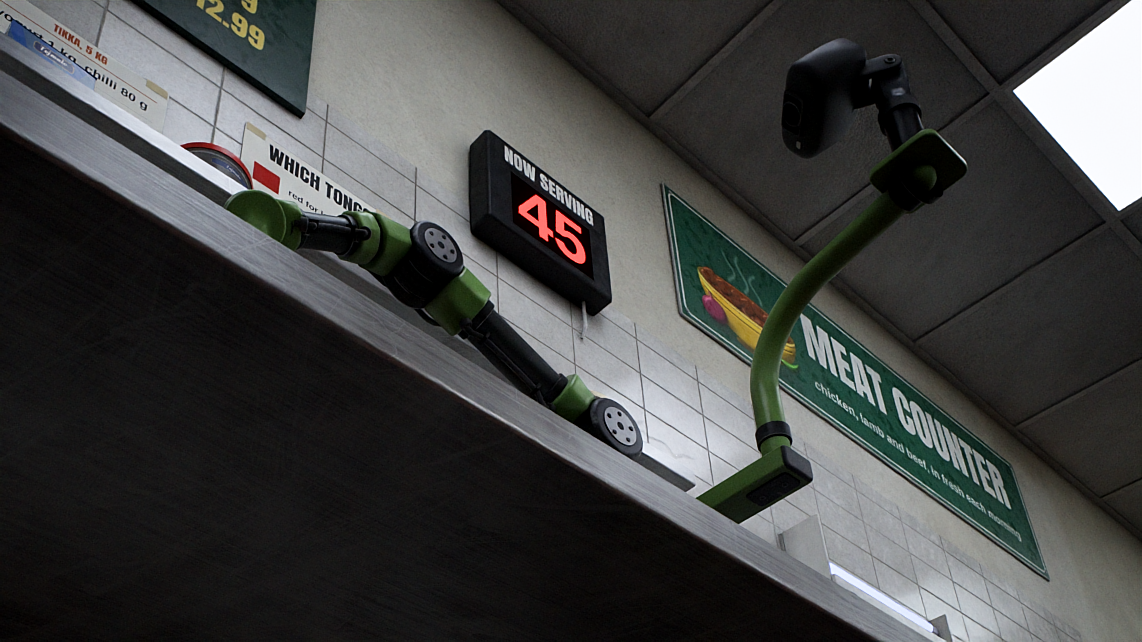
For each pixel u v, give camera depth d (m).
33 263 0.600
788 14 2.702
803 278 1.057
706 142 2.986
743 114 2.918
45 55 1.350
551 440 0.726
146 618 0.895
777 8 2.683
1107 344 3.572
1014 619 3.179
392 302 1.430
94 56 1.676
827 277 1.048
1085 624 3.568
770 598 0.860
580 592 0.856
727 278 2.861
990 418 3.831
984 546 3.278
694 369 2.543
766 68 2.813
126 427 0.706
